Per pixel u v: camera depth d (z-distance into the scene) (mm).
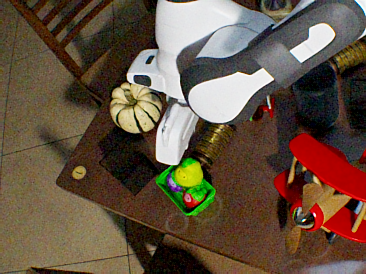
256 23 631
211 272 1226
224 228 973
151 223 1021
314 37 494
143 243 1815
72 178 1130
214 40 620
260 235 945
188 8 615
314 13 478
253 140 1053
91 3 2581
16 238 1972
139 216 1036
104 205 1073
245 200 991
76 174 1132
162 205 1035
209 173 1043
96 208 1943
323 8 472
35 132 2229
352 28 474
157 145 751
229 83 564
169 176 1013
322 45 498
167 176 1018
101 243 1859
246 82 558
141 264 1775
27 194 2068
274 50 515
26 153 2183
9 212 2048
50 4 2687
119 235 1857
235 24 631
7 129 2291
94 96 1709
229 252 945
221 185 1022
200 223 992
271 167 1011
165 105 1161
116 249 1830
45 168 2110
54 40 1552
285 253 913
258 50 521
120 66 1657
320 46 499
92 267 1818
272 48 514
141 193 1062
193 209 972
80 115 2202
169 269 1260
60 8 1532
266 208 970
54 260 1874
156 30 671
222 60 565
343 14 467
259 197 986
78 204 1974
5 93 2421
